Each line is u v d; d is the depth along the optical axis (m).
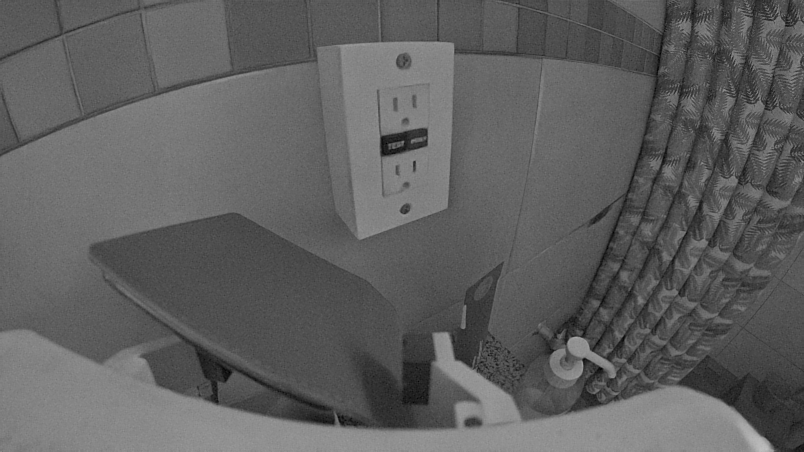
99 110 0.110
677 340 0.554
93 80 0.101
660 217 0.560
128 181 0.136
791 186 0.272
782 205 0.293
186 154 0.151
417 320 0.356
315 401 0.062
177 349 0.072
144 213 0.149
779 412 0.457
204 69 0.136
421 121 0.180
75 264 0.129
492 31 0.223
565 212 0.453
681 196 0.495
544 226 0.428
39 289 0.115
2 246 0.091
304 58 0.164
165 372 0.067
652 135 0.530
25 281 0.107
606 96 0.378
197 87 0.139
